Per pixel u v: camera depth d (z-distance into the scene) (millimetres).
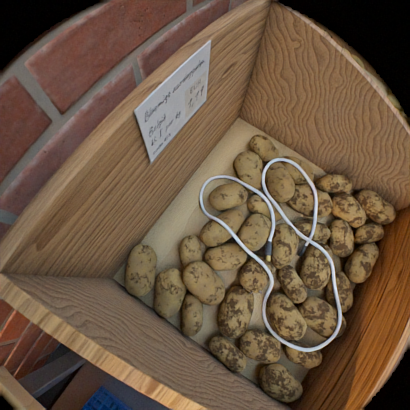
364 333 393
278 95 476
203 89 319
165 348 321
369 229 493
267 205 512
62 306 225
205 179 576
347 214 499
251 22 304
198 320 451
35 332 405
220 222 470
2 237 217
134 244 507
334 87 376
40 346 463
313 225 489
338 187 513
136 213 406
